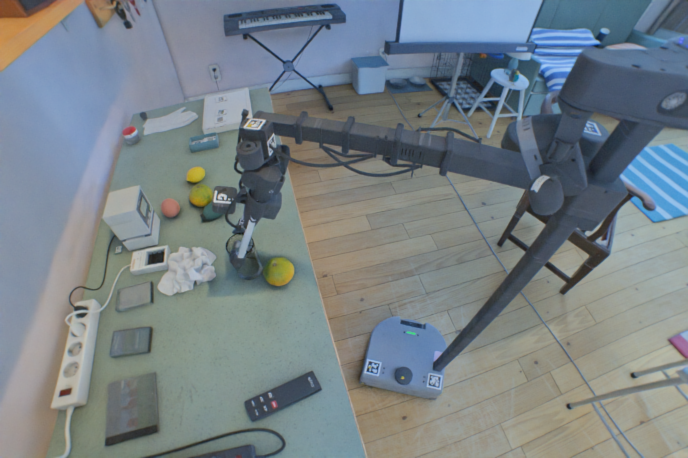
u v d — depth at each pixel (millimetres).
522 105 2411
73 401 619
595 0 2635
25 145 734
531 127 353
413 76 3147
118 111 1314
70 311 792
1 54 392
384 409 1331
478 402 1340
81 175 965
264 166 589
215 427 642
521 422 1278
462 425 1281
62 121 898
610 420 1267
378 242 1879
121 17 1330
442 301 1654
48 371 671
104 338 750
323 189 2131
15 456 562
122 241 878
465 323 1578
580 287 1701
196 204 1001
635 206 2130
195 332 776
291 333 785
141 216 843
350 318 1594
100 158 1108
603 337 1511
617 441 1083
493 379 1402
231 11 2245
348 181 2181
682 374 818
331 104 2788
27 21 465
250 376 717
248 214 648
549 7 2579
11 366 587
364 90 2887
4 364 575
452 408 1328
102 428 623
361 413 1320
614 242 1910
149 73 1801
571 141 324
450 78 3137
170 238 954
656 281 1725
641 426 1252
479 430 1265
